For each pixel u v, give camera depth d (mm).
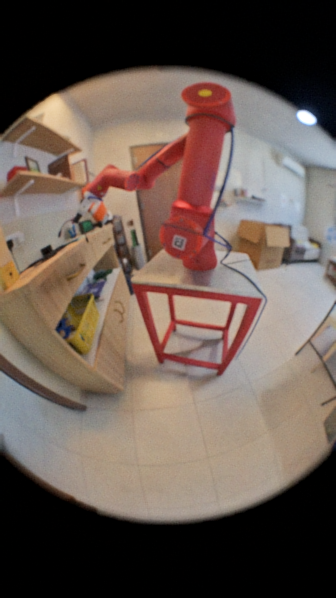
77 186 666
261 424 408
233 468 216
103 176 333
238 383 691
